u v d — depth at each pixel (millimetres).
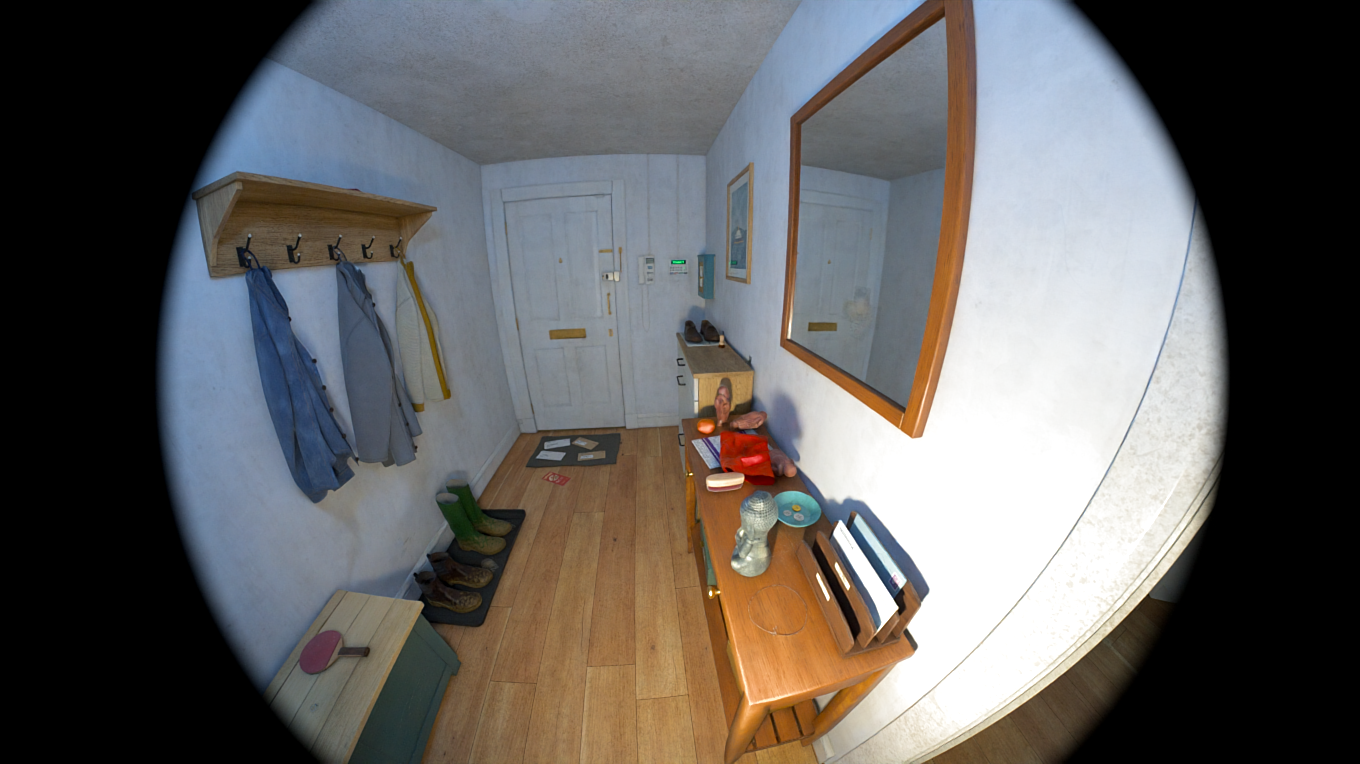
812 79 682
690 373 1466
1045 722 575
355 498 936
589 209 2187
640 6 675
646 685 955
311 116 632
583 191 2119
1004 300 327
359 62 613
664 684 961
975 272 366
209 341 436
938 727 336
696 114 1465
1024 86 229
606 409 2788
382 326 1076
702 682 969
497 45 756
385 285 1164
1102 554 189
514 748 690
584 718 822
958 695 321
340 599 706
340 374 922
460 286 1825
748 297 1443
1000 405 343
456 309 1788
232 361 505
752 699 393
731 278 1644
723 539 729
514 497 1933
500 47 770
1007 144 276
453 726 707
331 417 786
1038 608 245
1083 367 234
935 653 401
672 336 2635
